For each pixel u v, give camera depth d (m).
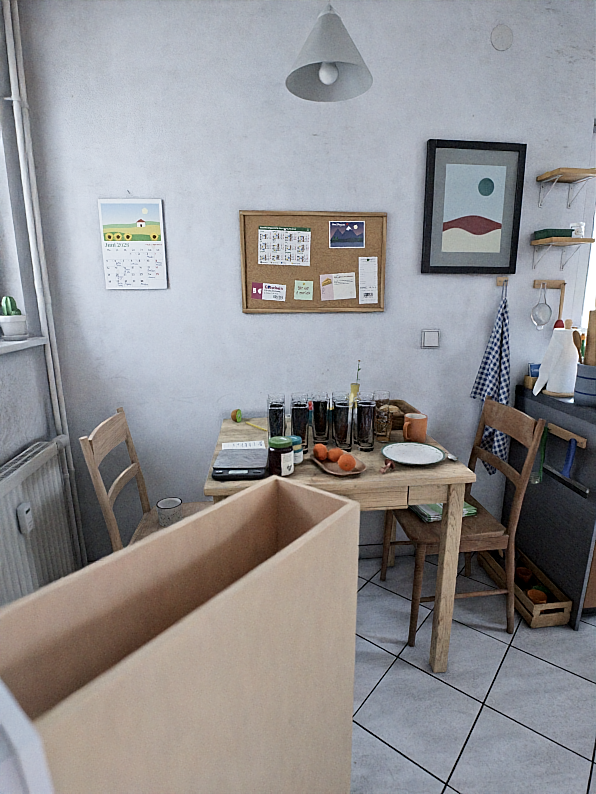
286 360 1.865
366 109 1.665
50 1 1.474
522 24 1.647
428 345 1.900
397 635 1.641
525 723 1.283
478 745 1.223
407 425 1.504
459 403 1.995
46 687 0.601
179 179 1.656
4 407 1.435
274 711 0.707
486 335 1.932
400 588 1.909
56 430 1.719
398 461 1.330
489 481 2.108
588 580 1.593
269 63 1.594
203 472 1.945
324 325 1.847
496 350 1.877
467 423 2.023
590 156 1.842
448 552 1.356
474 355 1.948
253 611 0.625
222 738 0.608
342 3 1.570
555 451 1.741
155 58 1.551
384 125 1.686
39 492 1.450
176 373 1.829
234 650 0.603
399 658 1.536
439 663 1.459
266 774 0.716
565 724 1.276
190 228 1.702
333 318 1.844
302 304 1.806
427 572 2.018
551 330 1.958
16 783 0.388
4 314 1.470
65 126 1.573
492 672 1.468
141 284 1.723
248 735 0.658
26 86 1.528
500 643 1.594
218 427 1.903
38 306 1.606
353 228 1.755
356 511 0.840
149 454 1.899
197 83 1.585
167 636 0.511
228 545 0.865
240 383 1.868
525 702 1.353
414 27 1.613
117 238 1.674
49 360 1.655
